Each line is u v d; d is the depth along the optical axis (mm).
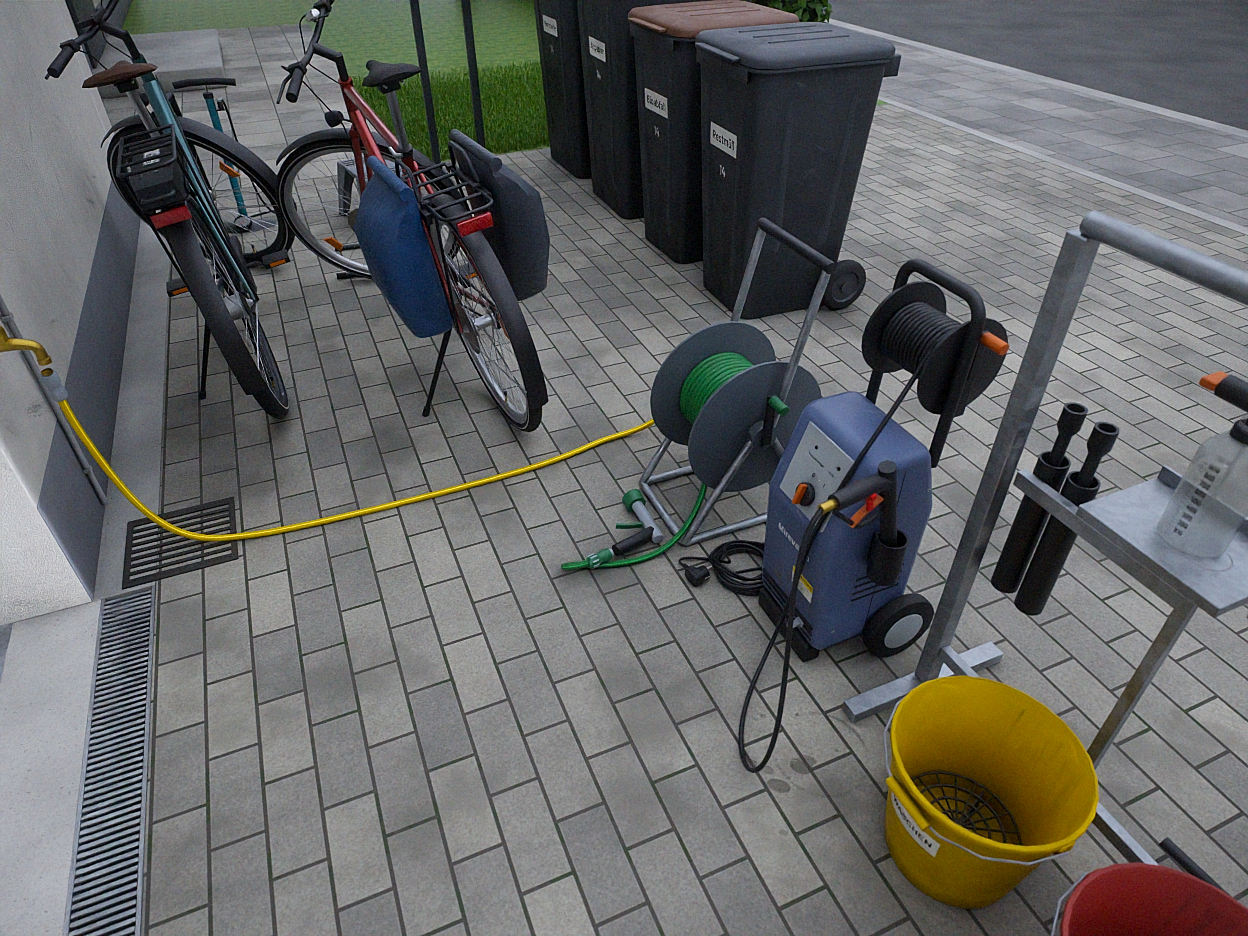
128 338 3000
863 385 2718
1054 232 3774
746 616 1909
